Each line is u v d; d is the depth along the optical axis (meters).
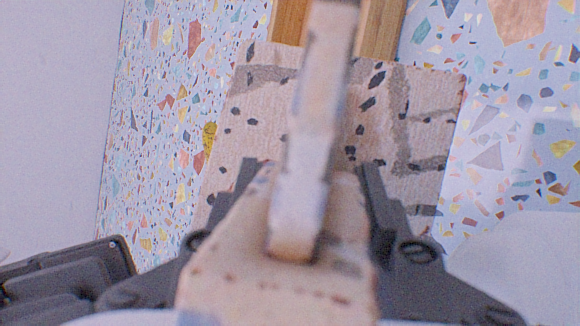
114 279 0.208
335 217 0.098
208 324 0.065
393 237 0.114
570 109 0.305
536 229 0.193
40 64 1.010
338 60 0.076
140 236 0.898
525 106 0.329
